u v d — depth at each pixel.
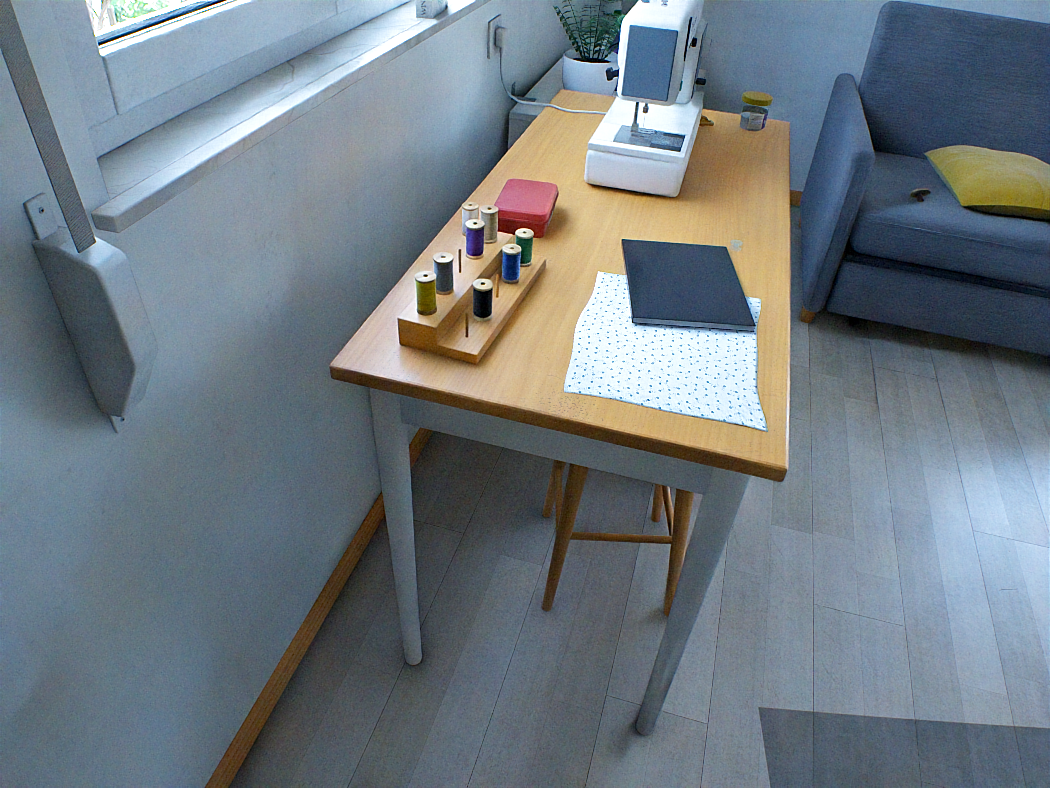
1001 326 2.139
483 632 1.458
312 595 1.405
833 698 1.370
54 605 0.753
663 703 1.354
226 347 0.962
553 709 1.338
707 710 1.346
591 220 1.241
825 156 2.465
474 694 1.355
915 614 1.521
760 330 1.004
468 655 1.417
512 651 1.428
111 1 22.552
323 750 1.261
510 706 1.340
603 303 1.040
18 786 0.746
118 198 0.714
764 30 2.713
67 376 0.709
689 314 1.005
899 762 1.275
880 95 2.422
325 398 1.281
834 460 1.879
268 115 0.906
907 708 1.356
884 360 2.231
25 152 0.608
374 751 1.264
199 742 1.101
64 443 0.723
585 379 0.904
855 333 2.340
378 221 1.333
